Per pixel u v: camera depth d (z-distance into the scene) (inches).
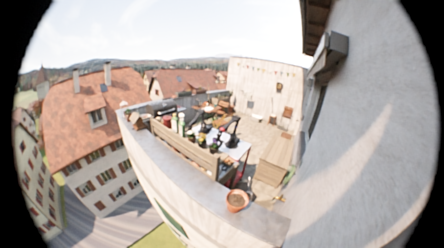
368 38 7.13
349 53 17.06
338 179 14.45
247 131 165.94
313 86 86.62
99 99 270.05
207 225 38.87
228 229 30.30
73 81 190.63
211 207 29.79
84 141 209.02
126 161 385.92
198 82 838.46
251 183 86.06
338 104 24.73
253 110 214.06
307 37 81.10
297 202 30.24
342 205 9.75
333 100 29.71
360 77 12.84
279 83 170.31
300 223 19.55
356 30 10.53
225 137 77.64
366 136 9.91
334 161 18.92
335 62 29.02
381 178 4.63
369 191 5.79
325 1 24.32
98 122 263.53
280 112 188.01
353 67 15.71
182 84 733.96
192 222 49.69
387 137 5.22
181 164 43.76
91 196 223.20
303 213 21.50
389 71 4.24
